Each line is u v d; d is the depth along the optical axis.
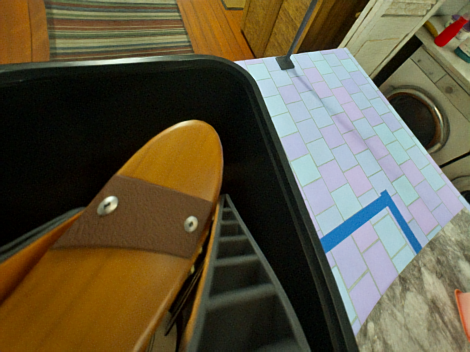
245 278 0.081
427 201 0.757
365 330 0.521
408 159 0.838
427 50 1.472
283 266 0.265
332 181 0.685
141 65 0.282
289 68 0.905
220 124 0.398
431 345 0.560
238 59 2.012
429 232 0.696
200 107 0.379
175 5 2.147
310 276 0.224
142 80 0.295
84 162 0.356
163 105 0.343
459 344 0.583
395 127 0.916
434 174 0.837
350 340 0.199
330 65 1.015
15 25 1.583
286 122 0.753
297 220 0.243
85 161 0.356
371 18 1.054
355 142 0.802
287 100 0.810
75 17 1.725
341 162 0.734
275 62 0.907
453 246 0.698
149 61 0.283
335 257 0.569
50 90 0.258
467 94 1.330
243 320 0.068
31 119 0.271
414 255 0.641
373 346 0.517
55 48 1.546
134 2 1.998
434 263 0.649
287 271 0.259
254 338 0.068
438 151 1.505
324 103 0.863
